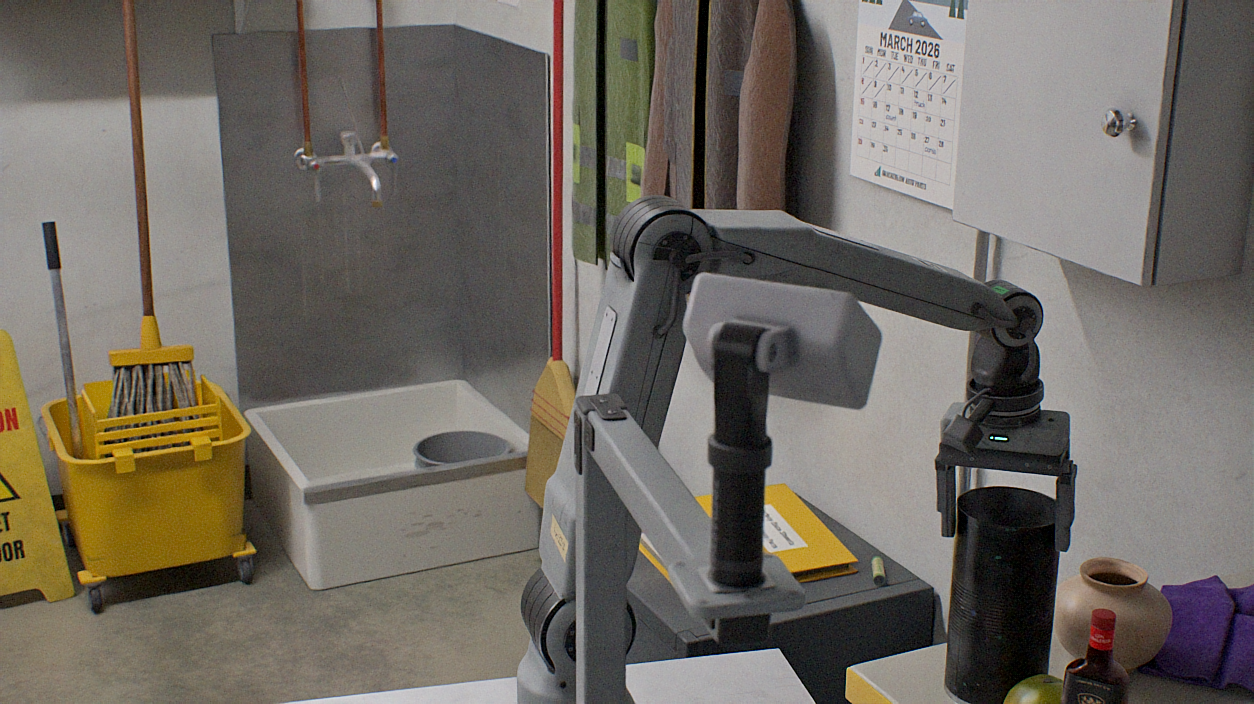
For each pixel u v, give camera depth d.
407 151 4.266
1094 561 1.694
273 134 4.102
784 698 1.751
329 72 4.119
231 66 4.010
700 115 3.034
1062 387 2.252
